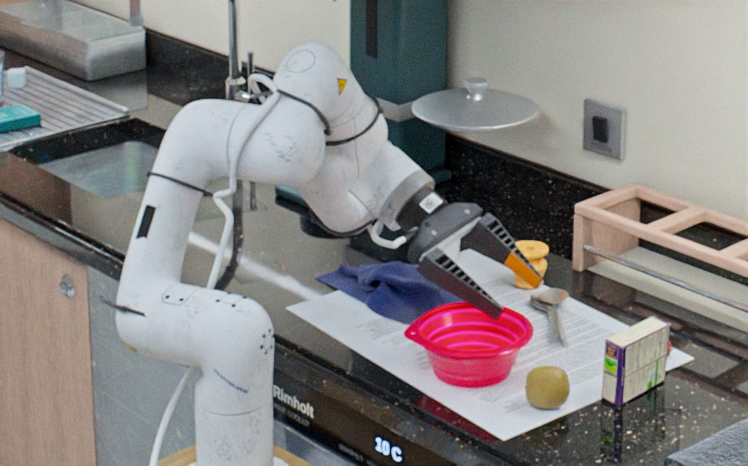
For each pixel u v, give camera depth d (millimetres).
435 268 1840
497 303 1840
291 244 2188
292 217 2282
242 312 1624
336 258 2148
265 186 2396
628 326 1981
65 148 2591
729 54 2081
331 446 1894
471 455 1692
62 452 2357
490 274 2115
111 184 2674
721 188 2125
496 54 2372
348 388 1820
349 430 1864
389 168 1904
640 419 1756
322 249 2176
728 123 2100
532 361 1879
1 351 2438
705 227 2144
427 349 1788
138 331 1639
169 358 1642
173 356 1636
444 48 2397
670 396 1810
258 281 2067
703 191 2147
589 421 1748
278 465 1725
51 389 2348
